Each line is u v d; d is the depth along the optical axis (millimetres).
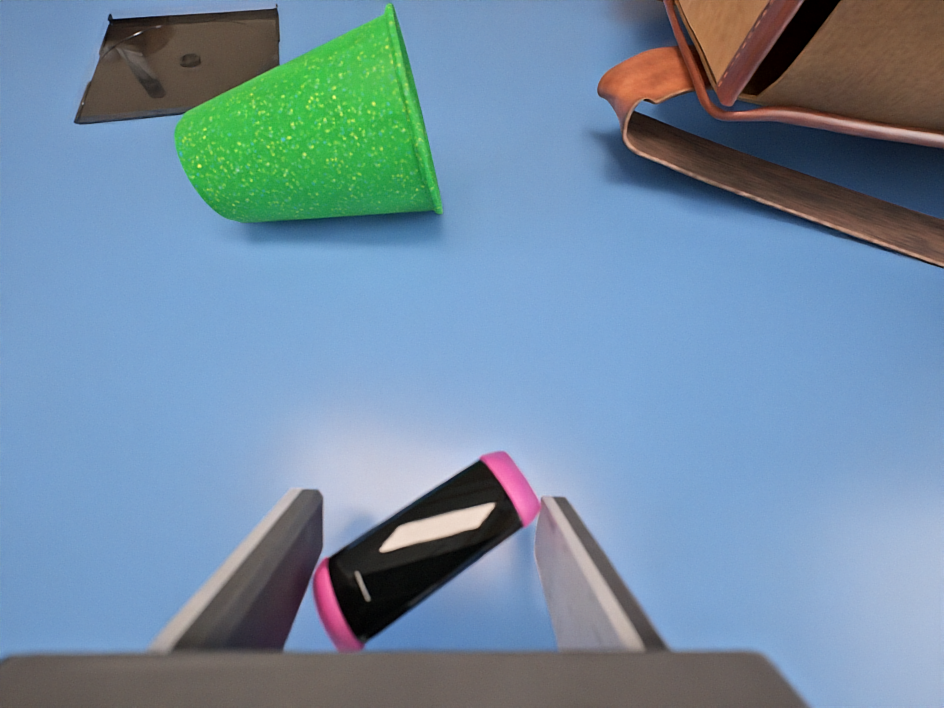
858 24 133
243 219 182
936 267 205
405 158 152
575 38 305
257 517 135
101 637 118
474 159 231
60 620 120
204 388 157
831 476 150
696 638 124
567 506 105
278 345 167
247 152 154
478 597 127
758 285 194
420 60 281
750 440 156
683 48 198
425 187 164
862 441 158
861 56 141
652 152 207
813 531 141
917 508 146
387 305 179
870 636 126
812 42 140
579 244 202
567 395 162
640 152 203
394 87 140
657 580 131
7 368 157
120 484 139
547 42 301
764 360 174
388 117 143
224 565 71
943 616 130
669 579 132
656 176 231
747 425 159
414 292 184
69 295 175
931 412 165
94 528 132
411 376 163
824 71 147
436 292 184
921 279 201
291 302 178
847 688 120
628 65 209
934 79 145
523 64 284
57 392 154
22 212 197
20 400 151
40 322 168
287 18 302
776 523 141
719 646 123
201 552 130
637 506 142
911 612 130
